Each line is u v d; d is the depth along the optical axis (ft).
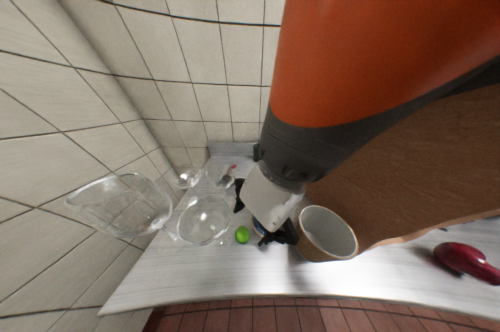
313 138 0.265
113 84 1.501
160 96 1.622
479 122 0.438
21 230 1.010
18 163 0.989
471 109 0.447
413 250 0.945
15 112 0.992
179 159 2.303
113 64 1.441
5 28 1.016
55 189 1.112
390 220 0.668
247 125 1.889
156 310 2.224
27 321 1.095
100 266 1.407
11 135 0.975
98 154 1.340
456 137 0.470
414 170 0.549
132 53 1.378
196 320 2.319
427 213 0.552
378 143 0.659
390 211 0.653
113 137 1.465
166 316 2.370
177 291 0.715
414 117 0.541
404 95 0.197
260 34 1.282
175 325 2.291
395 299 0.732
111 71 1.479
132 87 1.566
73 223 1.204
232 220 1.084
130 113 1.655
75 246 1.229
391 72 0.175
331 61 0.191
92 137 1.304
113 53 1.387
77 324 1.327
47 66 1.121
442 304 0.744
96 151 1.327
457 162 0.471
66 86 1.187
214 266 0.804
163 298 0.697
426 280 0.815
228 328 2.248
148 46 1.341
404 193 0.586
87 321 1.387
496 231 1.134
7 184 0.962
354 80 0.189
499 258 0.969
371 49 0.169
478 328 2.566
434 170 0.509
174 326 2.284
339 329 2.301
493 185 0.434
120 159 1.526
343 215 0.948
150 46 1.341
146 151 1.861
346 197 0.886
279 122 0.300
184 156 2.259
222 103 1.679
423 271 0.849
